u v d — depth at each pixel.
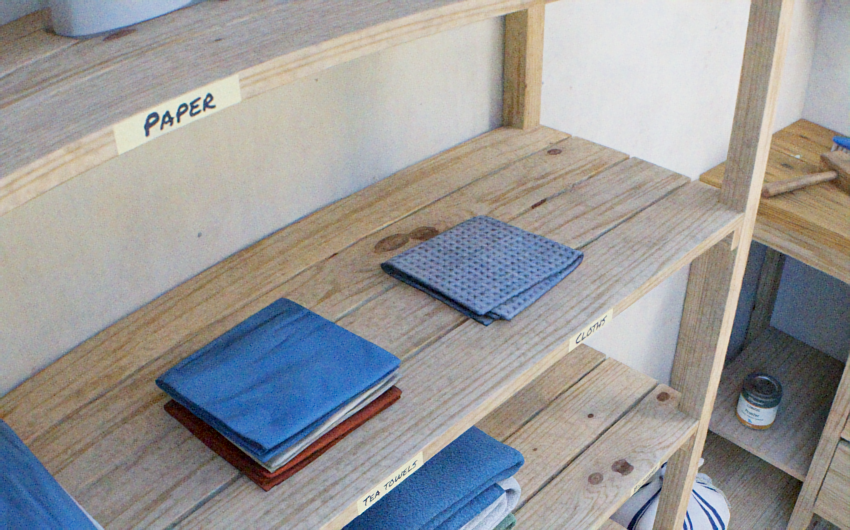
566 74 1.229
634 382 1.342
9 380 0.773
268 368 0.722
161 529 0.655
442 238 0.918
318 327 0.756
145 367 0.796
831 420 1.977
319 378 0.709
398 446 0.718
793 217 1.688
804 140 1.971
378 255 0.918
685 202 1.023
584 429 1.267
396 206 0.995
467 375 0.780
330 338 0.747
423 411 0.747
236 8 0.480
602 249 0.935
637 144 1.510
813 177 1.744
